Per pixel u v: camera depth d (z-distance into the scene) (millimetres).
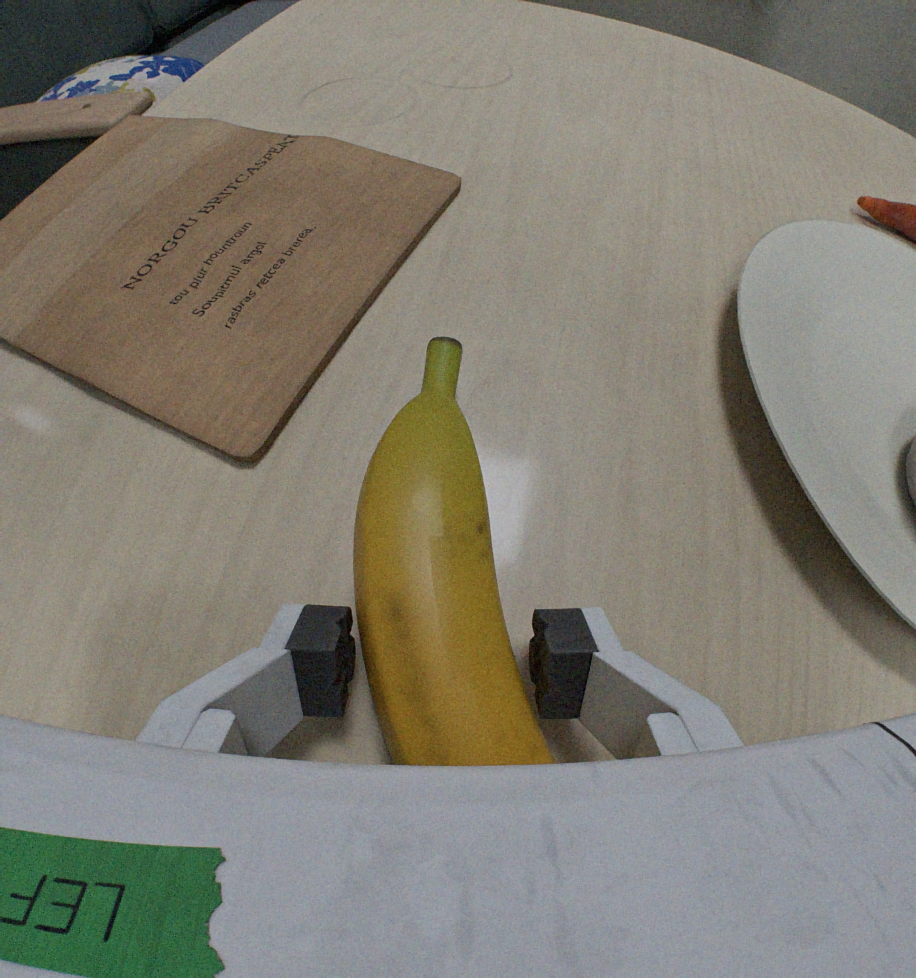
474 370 145
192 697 68
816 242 162
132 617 113
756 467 137
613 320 155
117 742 51
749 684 113
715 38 1086
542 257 165
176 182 172
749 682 113
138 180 170
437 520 95
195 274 148
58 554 118
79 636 110
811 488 117
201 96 213
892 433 141
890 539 117
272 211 162
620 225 175
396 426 108
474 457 106
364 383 142
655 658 115
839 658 116
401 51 235
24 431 132
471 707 82
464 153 190
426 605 88
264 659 79
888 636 118
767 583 123
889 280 164
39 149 531
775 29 989
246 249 154
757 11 964
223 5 1100
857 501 121
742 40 1059
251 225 158
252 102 208
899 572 111
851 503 119
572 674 86
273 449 132
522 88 219
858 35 892
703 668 114
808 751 50
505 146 194
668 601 121
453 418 111
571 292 159
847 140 238
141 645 111
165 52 835
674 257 170
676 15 1064
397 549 92
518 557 124
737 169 202
